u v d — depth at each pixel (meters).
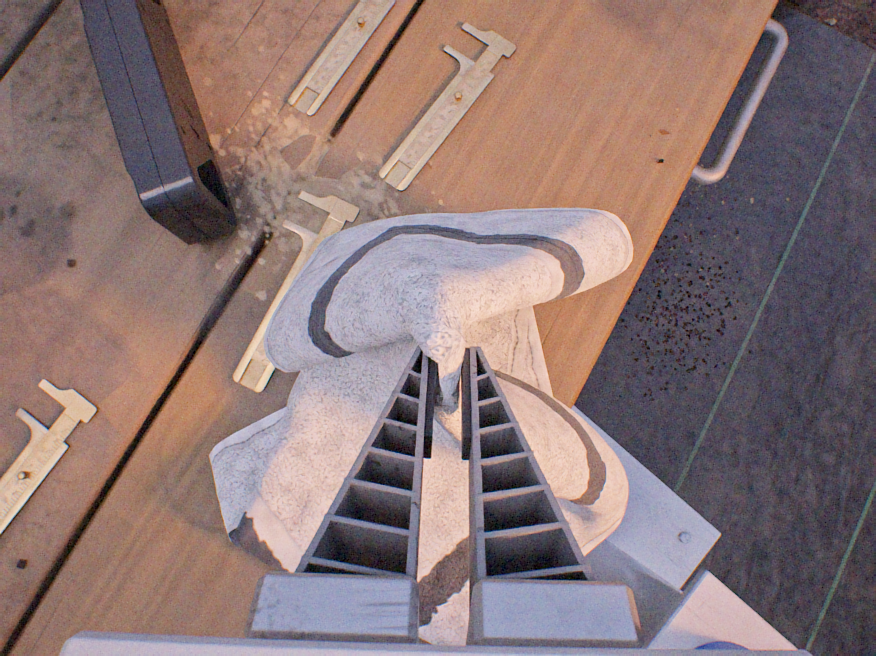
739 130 0.426
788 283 1.147
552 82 0.338
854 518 1.069
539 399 0.251
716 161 0.424
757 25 0.347
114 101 0.268
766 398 1.106
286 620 0.094
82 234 0.317
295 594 0.098
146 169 0.262
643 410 1.097
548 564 0.125
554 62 0.340
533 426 0.213
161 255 0.316
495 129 0.332
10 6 0.341
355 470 0.125
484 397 0.159
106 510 0.292
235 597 0.286
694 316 1.131
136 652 0.077
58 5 0.340
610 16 0.346
